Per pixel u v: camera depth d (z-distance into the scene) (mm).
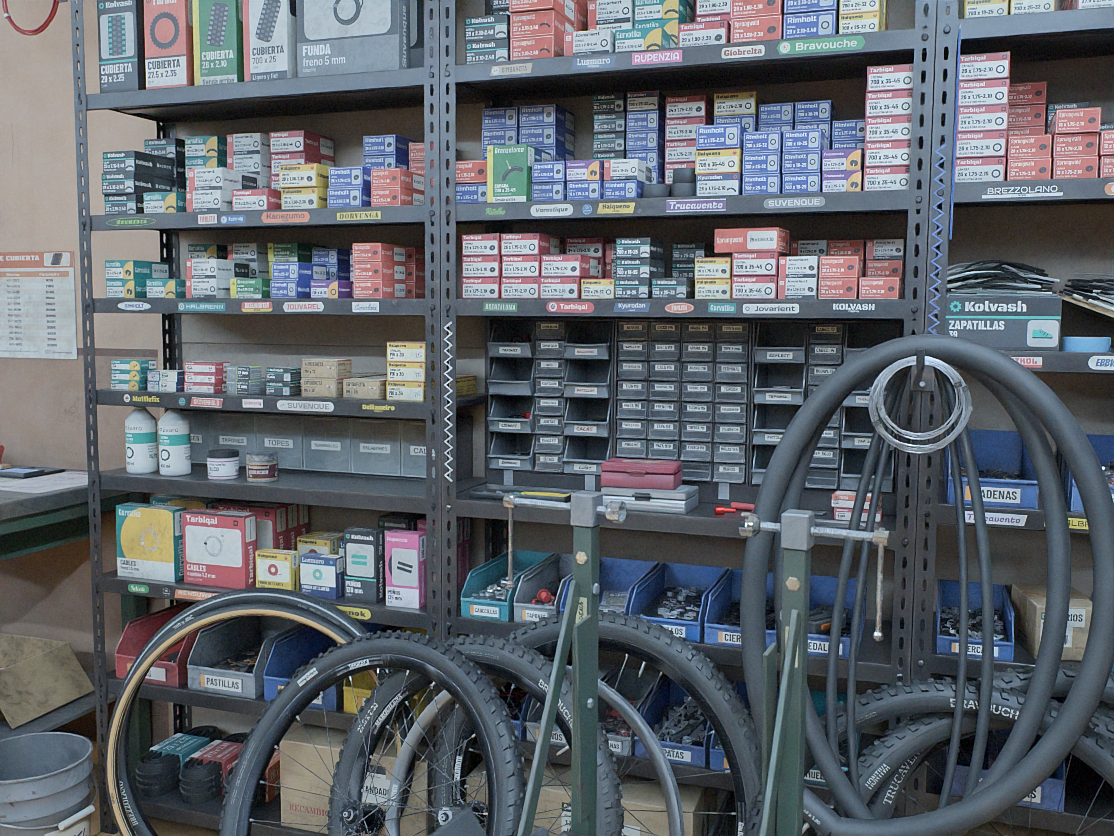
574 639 1397
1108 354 1815
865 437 2105
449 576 2315
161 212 2472
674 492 2117
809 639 2038
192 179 2442
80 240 2531
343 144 2624
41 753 2490
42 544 2718
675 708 2363
